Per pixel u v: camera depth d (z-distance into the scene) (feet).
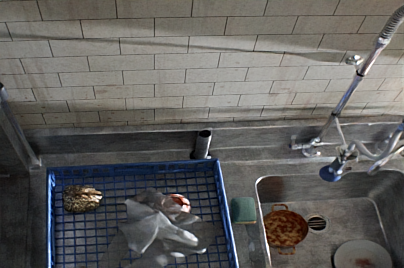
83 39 4.061
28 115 5.103
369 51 4.523
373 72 4.855
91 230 5.367
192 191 5.648
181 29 4.046
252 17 3.975
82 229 5.336
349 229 6.500
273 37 4.234
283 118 5.594
